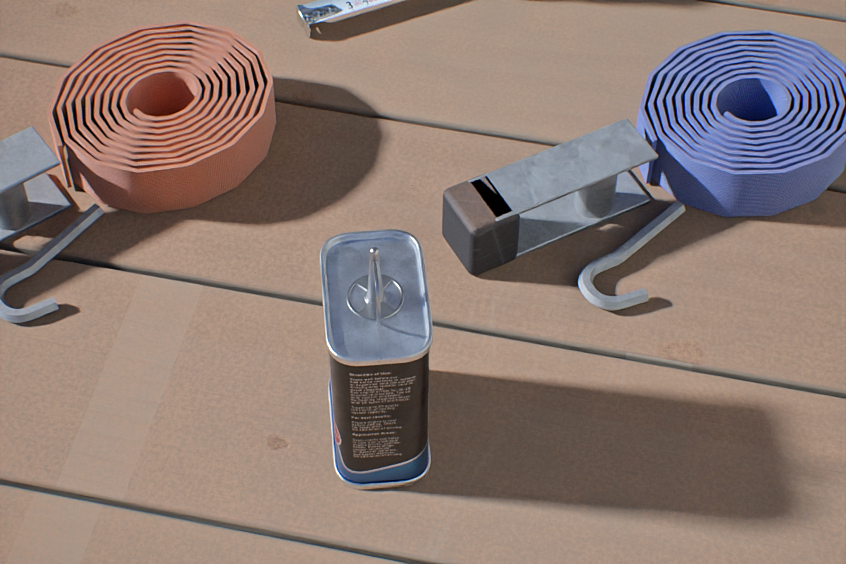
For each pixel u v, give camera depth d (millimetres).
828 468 828
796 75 948
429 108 981
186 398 854
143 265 908
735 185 907
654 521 810
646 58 1006
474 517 811
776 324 883
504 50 1011
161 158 908
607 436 840
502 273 904
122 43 958
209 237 920
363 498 818
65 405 851
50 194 934
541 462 830
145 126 922
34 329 881
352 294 764
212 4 1035
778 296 895
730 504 816
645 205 934
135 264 909
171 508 815
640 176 948
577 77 996
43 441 838
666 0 1038
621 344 875
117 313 888
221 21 1026
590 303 892
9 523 809
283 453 834
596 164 901
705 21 1026
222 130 919
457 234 893
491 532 806
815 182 922
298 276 903
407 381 754
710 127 921
